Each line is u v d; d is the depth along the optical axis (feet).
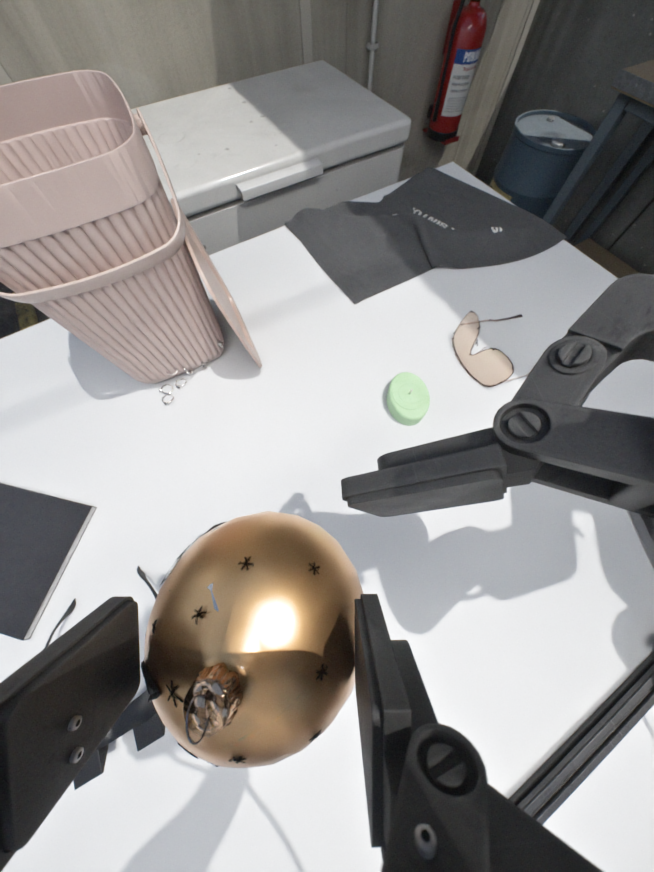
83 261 0.939
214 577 0.283
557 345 0.224
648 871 0.916
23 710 0.181
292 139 2.546
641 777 1.006
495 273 1.990
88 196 0.814
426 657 1.151
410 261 2.023
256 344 1.761
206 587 0.279
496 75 4.735
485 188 2.380
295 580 0.286
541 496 1.397
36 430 1.547
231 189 2.399
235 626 0.256
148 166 0.878
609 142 4.496
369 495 0.237
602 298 0.228
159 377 1.558
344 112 2.738
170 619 0.274
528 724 1.068
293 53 3.329
